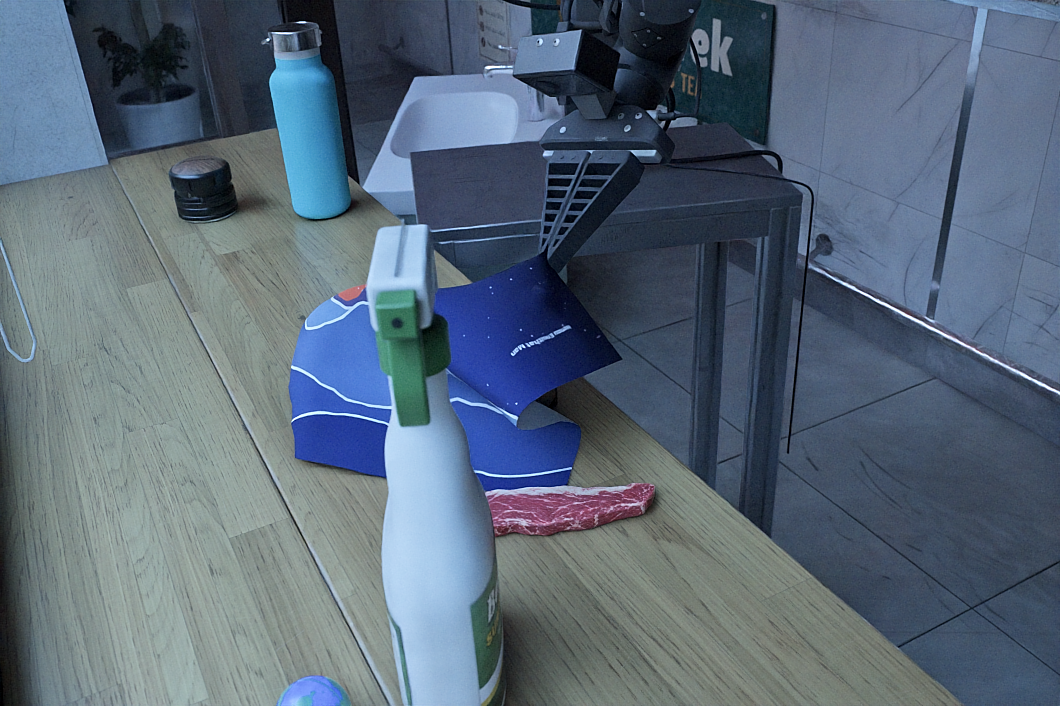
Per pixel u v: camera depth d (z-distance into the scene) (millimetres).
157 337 933
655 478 708
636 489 683
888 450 2101
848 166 2392
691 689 543
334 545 662
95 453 771
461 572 464
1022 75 1914
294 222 1167
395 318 379
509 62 2563
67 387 861
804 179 2543
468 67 4209
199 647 589
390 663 570
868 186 2352
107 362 896
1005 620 1673
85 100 1346
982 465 2041
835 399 2280
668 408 2282
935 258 2229
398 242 426
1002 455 2066
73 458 766
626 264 2966
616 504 670
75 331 952
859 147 2343
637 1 732
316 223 1161
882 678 543
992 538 1849
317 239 1119
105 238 1153
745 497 1449
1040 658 1599
